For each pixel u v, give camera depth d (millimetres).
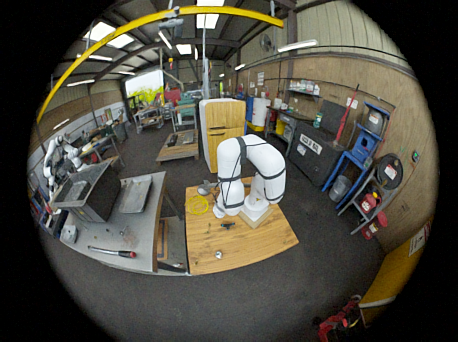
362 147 853
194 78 8486
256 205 594
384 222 530
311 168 1689
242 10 816
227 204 396
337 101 1290
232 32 3170
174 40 3121
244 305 556
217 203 495
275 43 2003
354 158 985
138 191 528
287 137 2623
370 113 606
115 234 315
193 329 304
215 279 760
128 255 250
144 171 1916
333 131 1510
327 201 1428
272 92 3131
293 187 1686
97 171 424
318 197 1504
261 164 305
